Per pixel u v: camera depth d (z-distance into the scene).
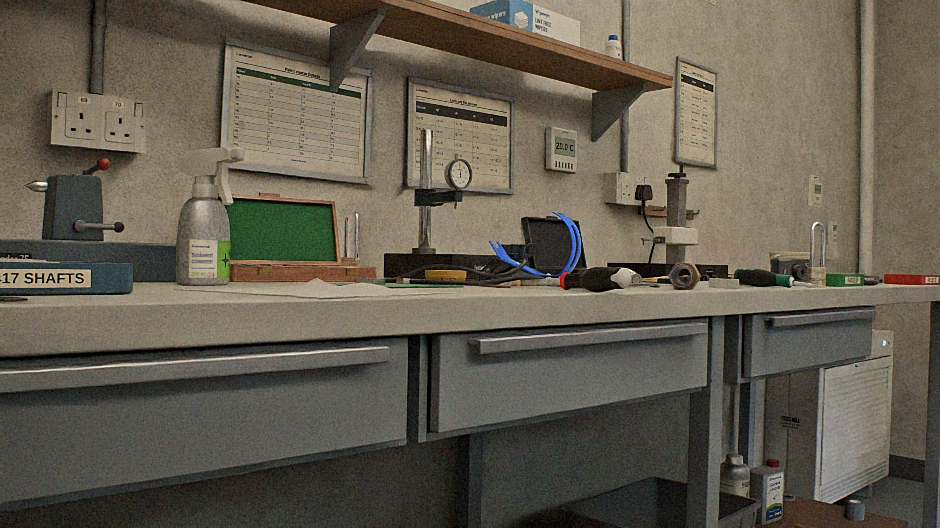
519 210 1.904
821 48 3.059
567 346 0.994
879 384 3.005
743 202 2.641
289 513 1.489
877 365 2.975
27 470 0.576
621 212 2.179
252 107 1.416
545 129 1.963
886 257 3.446
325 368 0.754
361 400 0.782
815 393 2.631
